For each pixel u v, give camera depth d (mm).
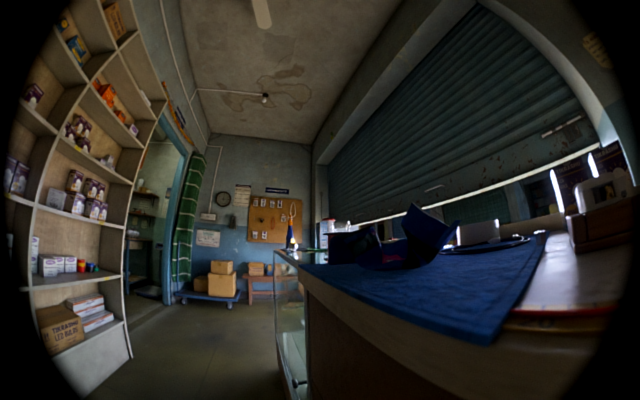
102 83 413
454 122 922
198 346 859
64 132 225
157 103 939
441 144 1027
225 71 1650
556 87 276
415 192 1247
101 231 581
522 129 502
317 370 174
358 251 193
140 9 387
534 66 351
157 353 583
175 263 1656
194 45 1203
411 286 93
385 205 1587
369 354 91
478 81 705
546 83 319
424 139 1184
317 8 1062
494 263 99
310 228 2983
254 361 854
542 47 232
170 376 446
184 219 1885
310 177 3261
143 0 356
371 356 88
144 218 1997
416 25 836
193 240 2251
